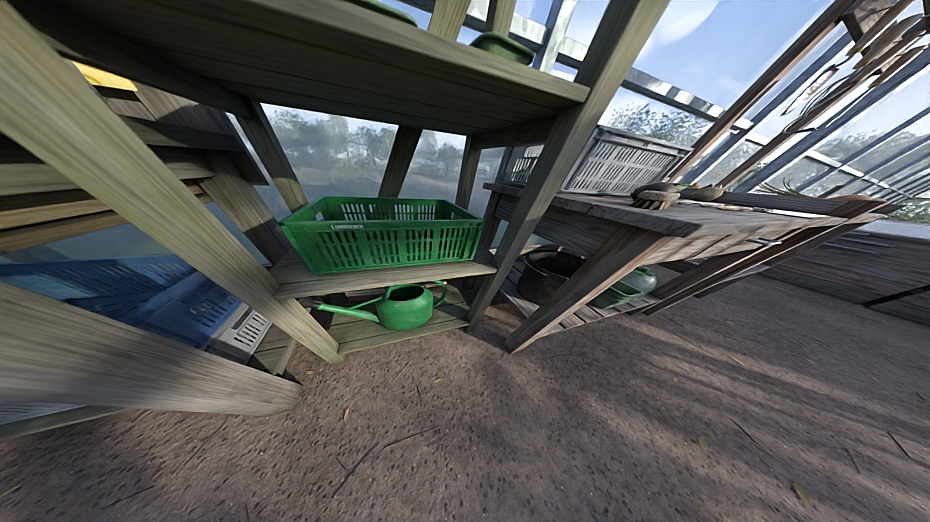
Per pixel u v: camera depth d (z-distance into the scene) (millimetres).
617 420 548
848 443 544
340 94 278
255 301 310
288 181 453
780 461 494
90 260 389
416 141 503
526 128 333
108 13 144
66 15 145
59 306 178
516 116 306
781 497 434
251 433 458
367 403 534
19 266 362
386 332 657
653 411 578
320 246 335
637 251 301
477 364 669
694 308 1104
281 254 585
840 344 926
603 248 348
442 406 543
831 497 441
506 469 438
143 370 228
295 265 409
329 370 608
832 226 555
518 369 666
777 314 1119
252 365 461
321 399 534
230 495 373
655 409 583
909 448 545
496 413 538
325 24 135
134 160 163
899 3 485
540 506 393
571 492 414
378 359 656
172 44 181
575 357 730
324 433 469
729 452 501
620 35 189
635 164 439
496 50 221
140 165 167
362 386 573
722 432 542
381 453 445
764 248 620
